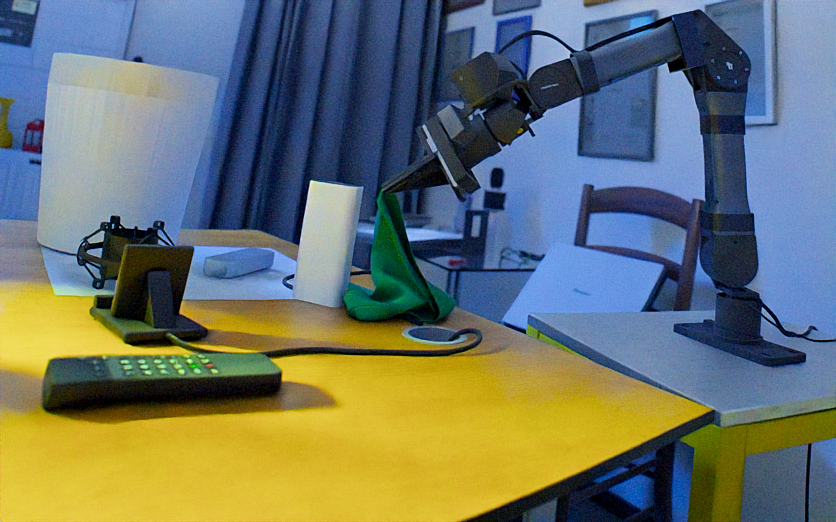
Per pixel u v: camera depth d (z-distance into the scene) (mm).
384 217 880
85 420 421
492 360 690
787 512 1358
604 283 1688
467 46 3012
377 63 3060
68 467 370
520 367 676
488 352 718
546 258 1858
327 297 842
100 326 616
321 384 562
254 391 509
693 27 948
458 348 699
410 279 864
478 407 552
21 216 2492
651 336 921
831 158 1480
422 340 732
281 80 2893
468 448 466
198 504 343
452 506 376
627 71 948
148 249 637
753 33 1714
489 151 919
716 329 900
